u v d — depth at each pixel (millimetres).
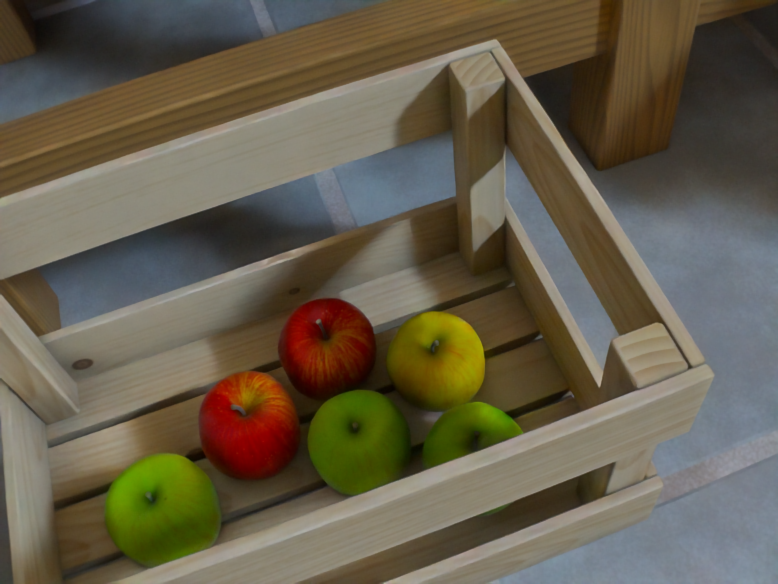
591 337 604
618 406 354
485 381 577
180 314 587
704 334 596
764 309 602
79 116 510
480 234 587
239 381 534
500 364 584
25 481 517
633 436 380
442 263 638
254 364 603
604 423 354
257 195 714
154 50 845
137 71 828
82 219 487
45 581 494
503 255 618
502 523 519
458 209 593
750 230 644
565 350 546
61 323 656
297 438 540
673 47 600
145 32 864
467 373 533
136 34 864
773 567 497
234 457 514
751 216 652
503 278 625
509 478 366
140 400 594
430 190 698
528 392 569
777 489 525
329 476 511
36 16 901
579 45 582
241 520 536
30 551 487
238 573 347
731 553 505
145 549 483
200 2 884
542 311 570
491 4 532
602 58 606
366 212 691
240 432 511
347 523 343
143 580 329
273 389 532
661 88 632
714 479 535
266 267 580
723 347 588
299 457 558
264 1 874
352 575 509
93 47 859
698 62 758
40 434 572
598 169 688
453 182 701
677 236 647
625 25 567
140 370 609
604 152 671
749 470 534
